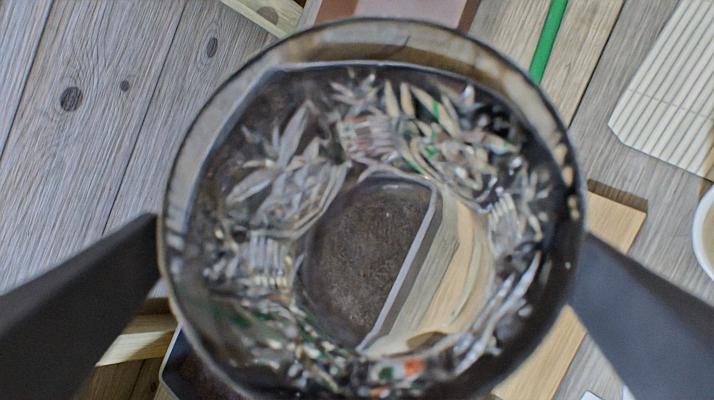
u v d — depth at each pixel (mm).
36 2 427
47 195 493
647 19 389
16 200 473
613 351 81
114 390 650
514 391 390
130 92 519
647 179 374
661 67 377
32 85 448
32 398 64
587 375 377
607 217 372
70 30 455
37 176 479
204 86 585
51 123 472
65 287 71
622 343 78
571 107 411
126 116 526
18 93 442
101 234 554
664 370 68
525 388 386
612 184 386
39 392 65
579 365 381
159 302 653
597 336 87
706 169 353
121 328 88
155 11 508
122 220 567
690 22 371
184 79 562
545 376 379
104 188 536
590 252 90
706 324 63
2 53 422
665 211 365
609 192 387
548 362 380
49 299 67
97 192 532
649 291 72
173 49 539
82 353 75
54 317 68
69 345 72
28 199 481
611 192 386
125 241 89
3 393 58
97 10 466
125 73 508
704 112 358
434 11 494
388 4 526
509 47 448
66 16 448
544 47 423
